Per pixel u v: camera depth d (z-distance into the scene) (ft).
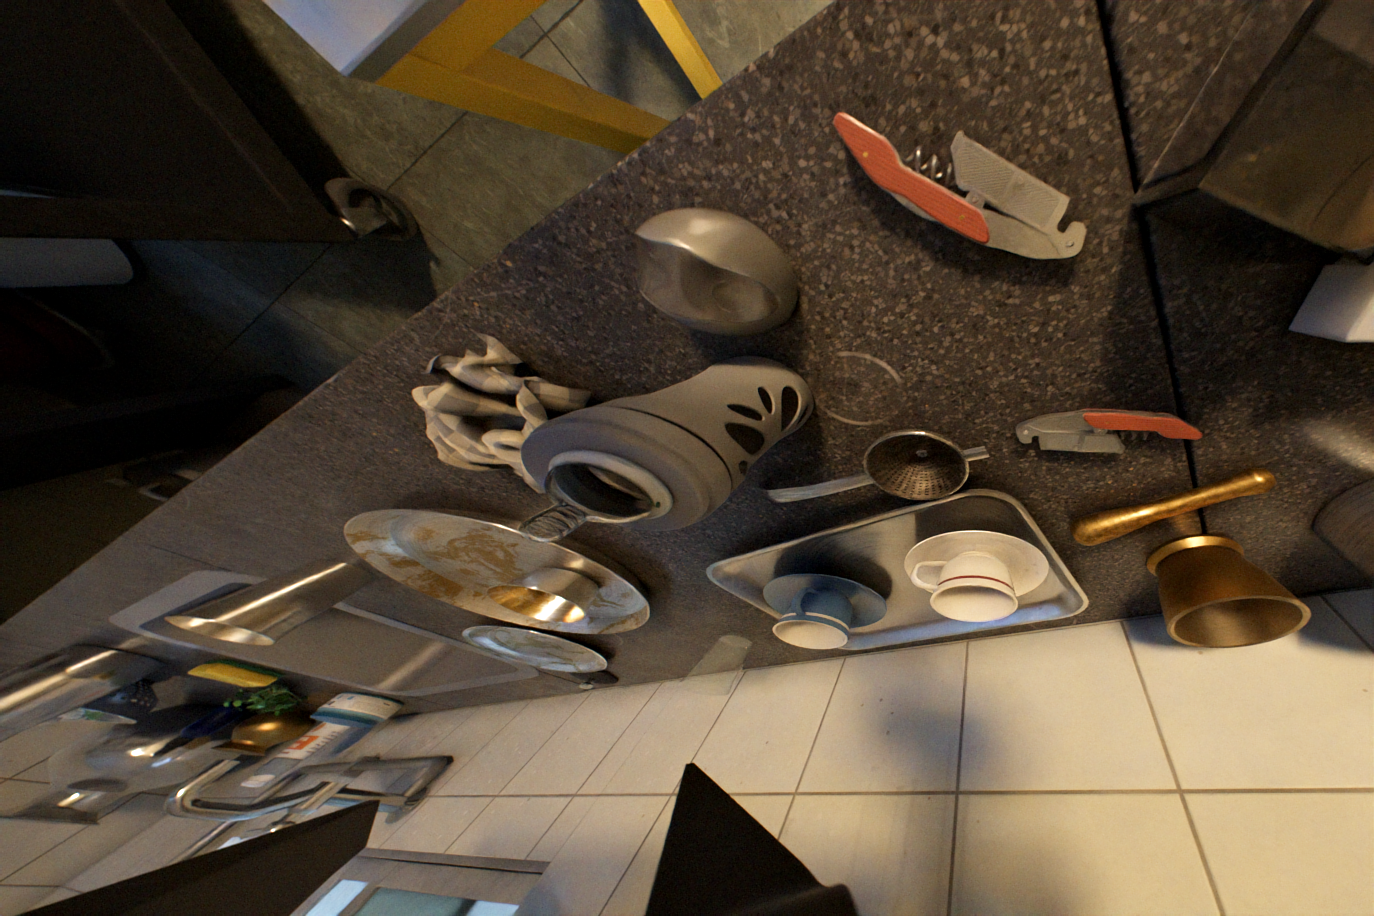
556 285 0.774
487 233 2.848
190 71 1.928
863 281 0.740
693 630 1.870
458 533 1.388
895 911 1.098
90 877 3.047
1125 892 0.967
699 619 1.784
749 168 0.630
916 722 1.554
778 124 0.591
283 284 3.187
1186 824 1.027
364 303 3.264
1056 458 1.018
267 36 2.203
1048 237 0.646
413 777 2.545
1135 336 0.787
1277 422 0.909
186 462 3.409
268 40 2.214
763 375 0.791
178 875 0.173
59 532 3.569
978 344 0.815
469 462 1.032
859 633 1.778
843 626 1.345
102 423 3.084
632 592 1.626
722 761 1.744
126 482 3.659
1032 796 1.204
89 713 2.779
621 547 1.407
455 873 2.060
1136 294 0.732
